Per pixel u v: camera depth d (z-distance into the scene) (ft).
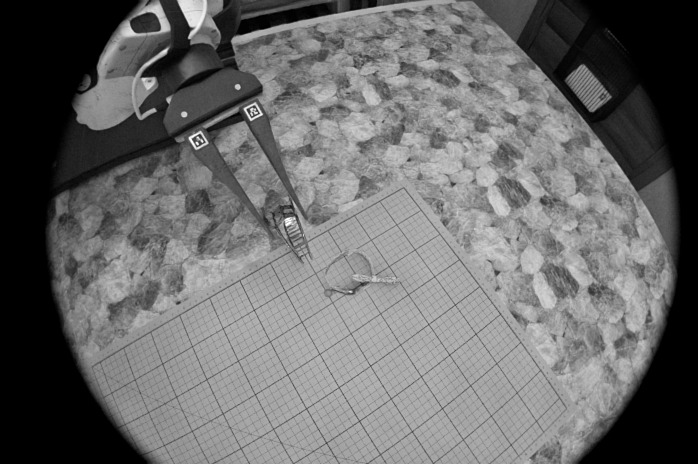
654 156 3.205
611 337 1.289
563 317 1.324
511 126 1.774
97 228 1.375
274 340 1.220
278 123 1.683
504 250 1.444
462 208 1.525
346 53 1.957
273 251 1.372
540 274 1.404
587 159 1.716
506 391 1.179
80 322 1.183
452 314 1.300
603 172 1.686
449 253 1.413
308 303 1.288
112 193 1.458
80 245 1.332
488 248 1.444
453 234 1.464
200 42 0.814
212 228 1.411
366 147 1.646
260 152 1.598
